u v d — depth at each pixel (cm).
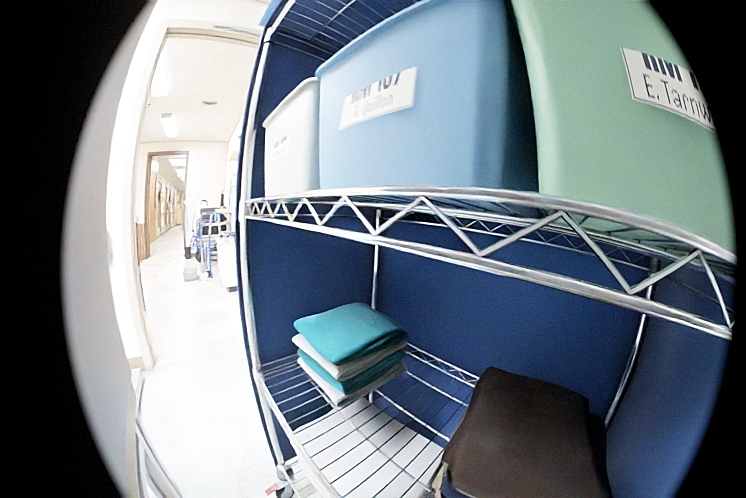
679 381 11.4
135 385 58.8
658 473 8.0
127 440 7.4
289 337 59.4
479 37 11.4
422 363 72.2
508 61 12.1
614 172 8.0
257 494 55.4
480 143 13.5
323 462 47.6
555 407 28.9
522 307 49.8
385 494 41.4
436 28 13.1
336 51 51.1
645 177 6.7
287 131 32.1
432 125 15.4
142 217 281.0
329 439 54.8
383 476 45.9
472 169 14.1
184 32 60.1
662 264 24.2
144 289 180.0
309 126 27.7
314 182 30.2
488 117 12.9
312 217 60.3
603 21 5.3
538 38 8.9
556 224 15.9
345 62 20.5
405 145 17.3
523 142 17.8
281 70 42.4
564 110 9.3
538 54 9.3
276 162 36.5
